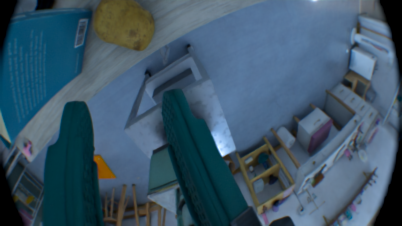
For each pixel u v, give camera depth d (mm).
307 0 921
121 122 1212
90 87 231
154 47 226
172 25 214
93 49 200
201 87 492
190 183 61
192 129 63
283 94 1427
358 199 706
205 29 969
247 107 1408
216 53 1076
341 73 1504
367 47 1057
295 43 1138
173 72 864
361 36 1016
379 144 859
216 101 532
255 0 212
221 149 677
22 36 50
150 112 509
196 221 56
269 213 1321
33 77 83
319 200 1085
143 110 1199
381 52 732
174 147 77
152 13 198
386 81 820
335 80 1542
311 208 1085
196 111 537
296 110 1619
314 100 1622
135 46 164
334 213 868
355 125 994
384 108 933
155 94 815
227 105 1345
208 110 546
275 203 1202
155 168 438
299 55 1213
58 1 134
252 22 991
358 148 1082
